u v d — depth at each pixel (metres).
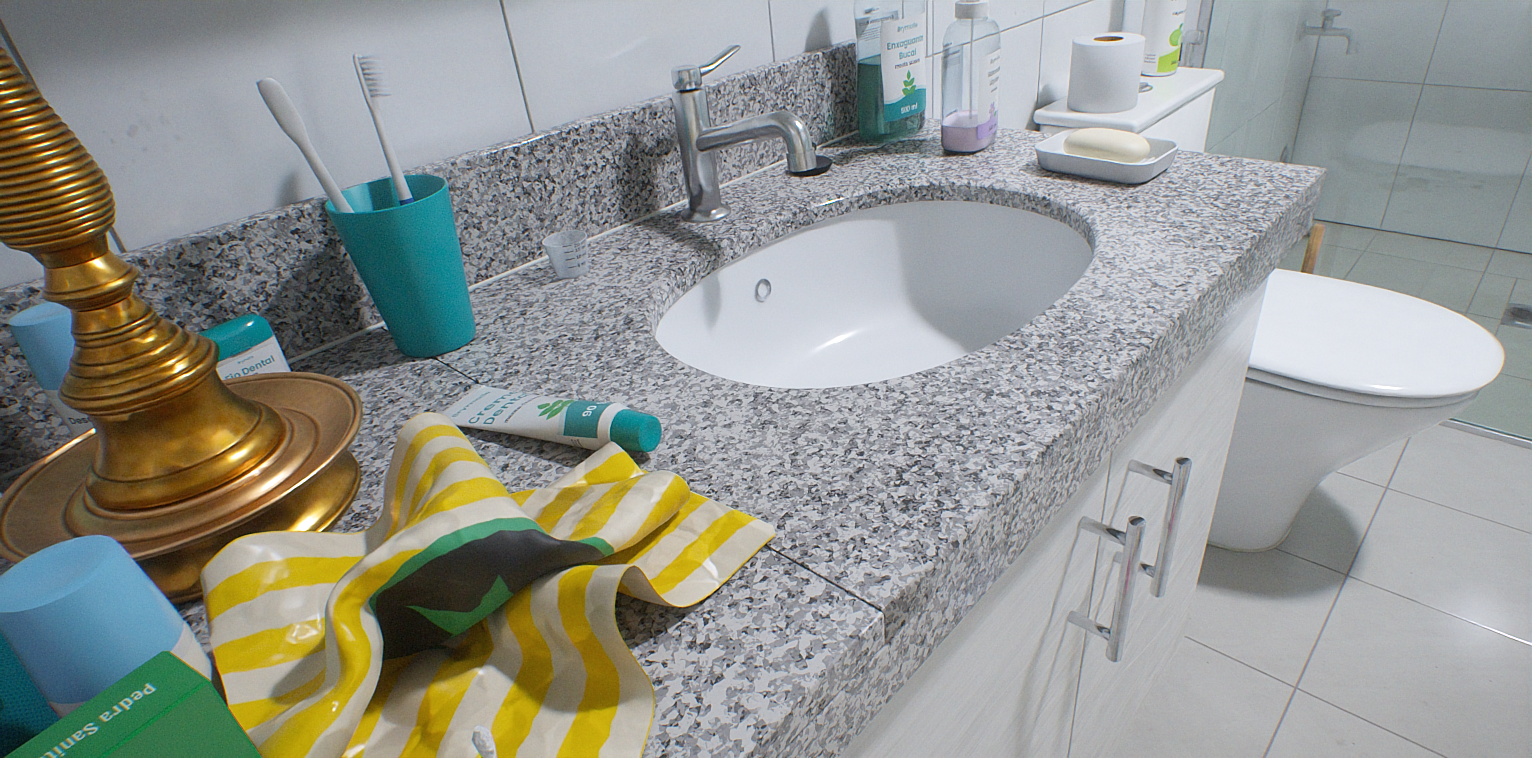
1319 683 1.286
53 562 0.267
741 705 0.321
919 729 0.486
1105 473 0.611
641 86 0.776
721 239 0.737
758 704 0.321
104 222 0.362
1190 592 1.032
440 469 0.346
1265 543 1.518
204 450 0.400
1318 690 1.276
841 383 0.808
